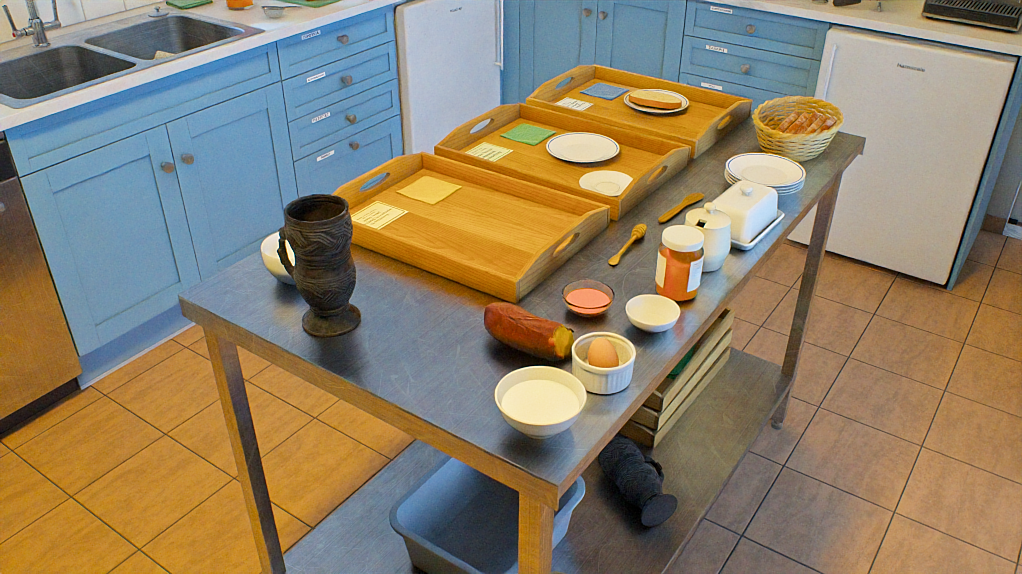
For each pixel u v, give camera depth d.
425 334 1.319
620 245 1.552
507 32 3.709
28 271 2.257
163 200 2.557
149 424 2.472
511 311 1.268
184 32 2.833
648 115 2.064
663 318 1.347
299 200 1.265
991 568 2.042
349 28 2.976
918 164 2.901
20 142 2.142
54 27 2.541
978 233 3.453
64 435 2.428
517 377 1.159
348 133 3.129
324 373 1.251
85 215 2.367
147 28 2.751
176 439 2.418
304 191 3.037
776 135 1.811
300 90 2.881
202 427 2.461
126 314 2.575
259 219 2.913
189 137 2.563
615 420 1.154
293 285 1.435
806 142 1.811
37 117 2.119
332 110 3.025
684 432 2.160
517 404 1.126
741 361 2.407
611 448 1.980
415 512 1.814
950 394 2.595
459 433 1.131
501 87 3.852
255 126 2.770
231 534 2.129
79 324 2.450
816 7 2.923
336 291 1.273
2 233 2.166
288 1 2.937
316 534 1.877
